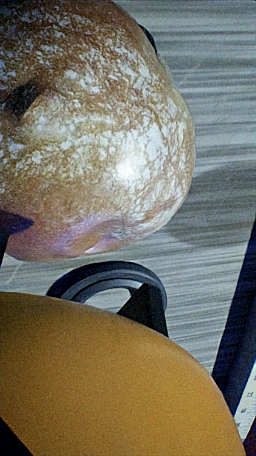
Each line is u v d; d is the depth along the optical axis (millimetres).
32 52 101
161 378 53
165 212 133
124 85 106
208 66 162
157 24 148
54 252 133
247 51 161
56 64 101
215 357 301
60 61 101
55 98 100
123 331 57
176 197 132
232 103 174
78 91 101
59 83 101
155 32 149
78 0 108
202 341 284
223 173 196
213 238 223
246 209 214
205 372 67
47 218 114
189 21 149
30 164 104
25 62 101
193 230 215
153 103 113
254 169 199
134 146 110
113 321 58
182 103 128
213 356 299
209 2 147
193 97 168
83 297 215
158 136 114
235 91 171
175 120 120
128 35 110
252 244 232
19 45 102
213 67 162
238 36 157
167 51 154
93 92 103
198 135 180
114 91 105
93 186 109
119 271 211
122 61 106
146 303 91
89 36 103
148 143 112
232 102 174
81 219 117
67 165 106
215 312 266
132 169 112
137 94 110
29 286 215
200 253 228
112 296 234
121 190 113
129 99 107
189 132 130
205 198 204
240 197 208
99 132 105
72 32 102
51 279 215
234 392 312
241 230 223
